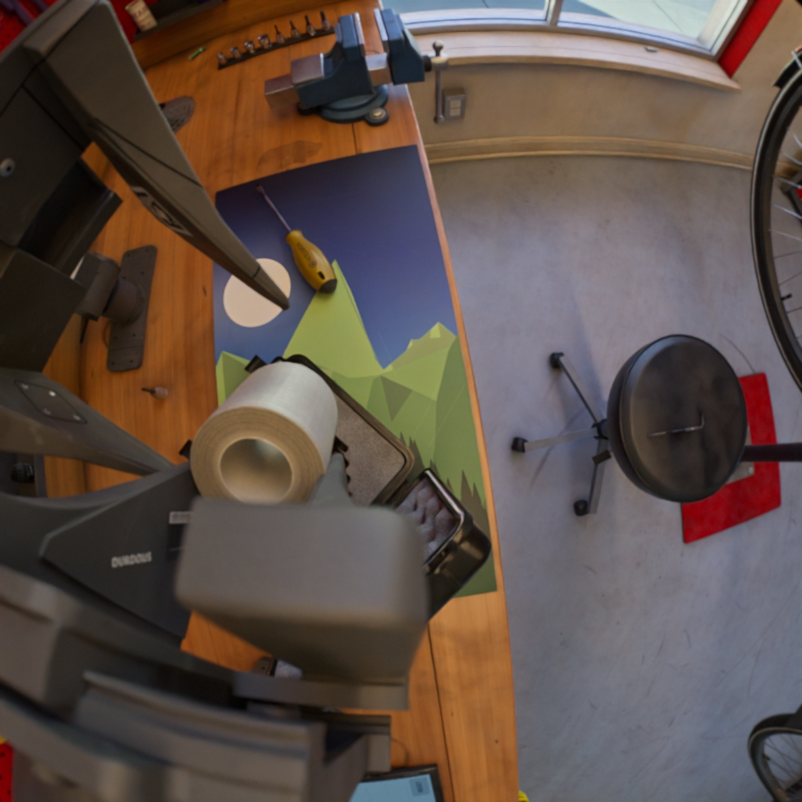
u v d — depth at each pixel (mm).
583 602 1236
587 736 1161
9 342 99
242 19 576
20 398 91
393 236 505
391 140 526
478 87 1062
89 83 57
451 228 1413
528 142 1345
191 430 505
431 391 480
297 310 505
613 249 1353
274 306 509
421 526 291
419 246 500
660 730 1123
